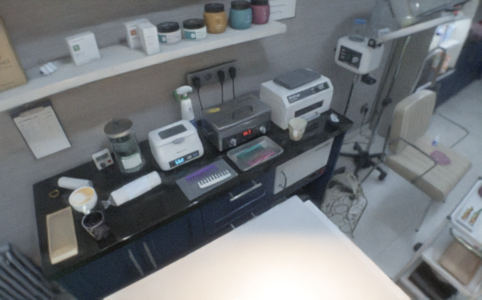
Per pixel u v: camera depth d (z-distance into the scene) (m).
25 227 1.229
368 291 0.847
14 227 1.191
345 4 1.679
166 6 1.080
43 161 1.122
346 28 1.817
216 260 0.937
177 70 1.273
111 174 1.182
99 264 0.967
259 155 1.273
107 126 1.057
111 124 1.062
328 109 1.582
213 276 0.894
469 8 2.358
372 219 2.053
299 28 1.571
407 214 2.080
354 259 0.935
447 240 1.394
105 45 1.027
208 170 1.198
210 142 1.351
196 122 1.481
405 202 2.172
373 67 1.537
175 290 0.856
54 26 0.884
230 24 1.170
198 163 1.236
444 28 2.556
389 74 2.497
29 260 1.341
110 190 1.112
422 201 2.175
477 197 1.238
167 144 1.155
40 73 0.847
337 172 2.304
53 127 1.053
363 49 1.444
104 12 0.958
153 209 1.041
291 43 1.601
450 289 1.317
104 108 1.166
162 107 1.336
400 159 1.897
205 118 1.271
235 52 1.407
